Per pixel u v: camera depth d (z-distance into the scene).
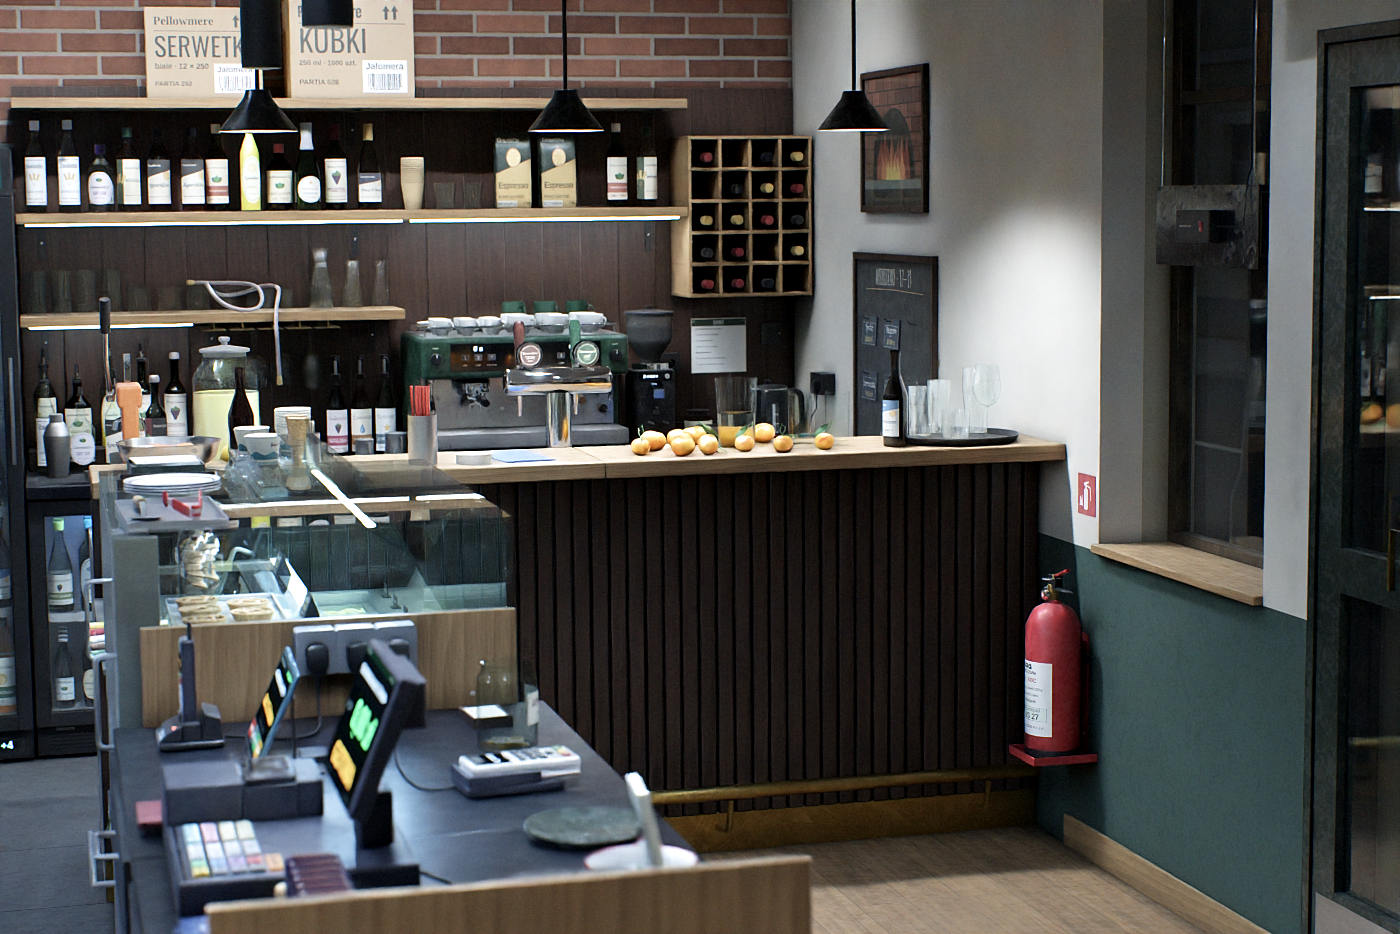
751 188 8.584
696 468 6.324
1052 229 6.635
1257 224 5.660
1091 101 6.358
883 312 7.966
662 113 8.731
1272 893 5.570
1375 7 4.997
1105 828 6.450
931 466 6.693
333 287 8.487
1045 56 6.636
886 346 7.924
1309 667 5.366
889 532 6.690
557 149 8.489
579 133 8.658
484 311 8.634
